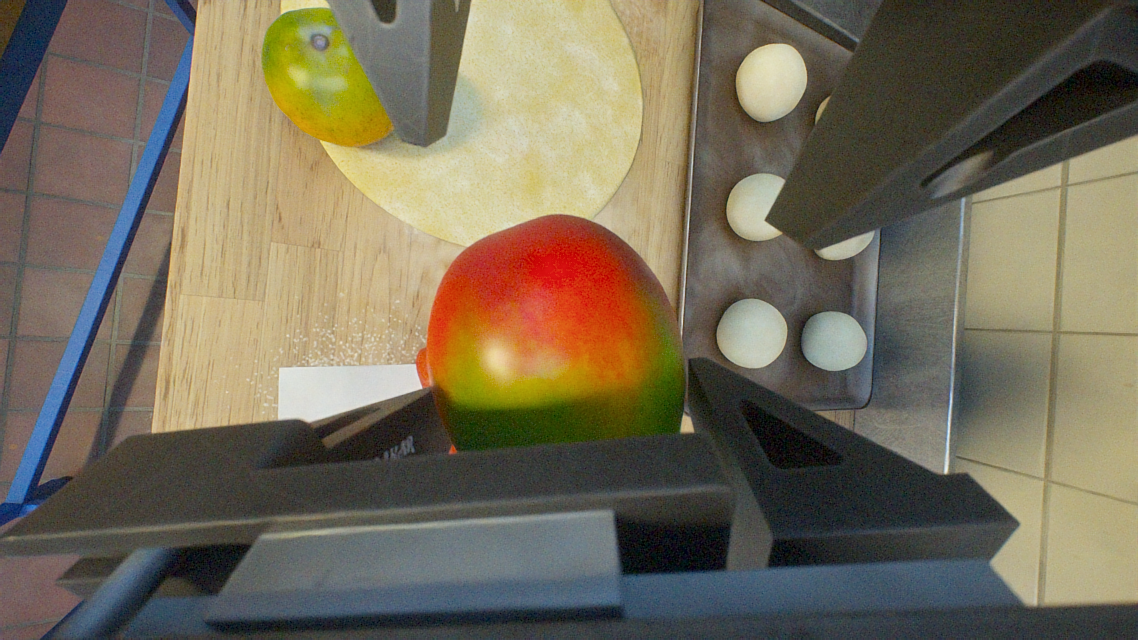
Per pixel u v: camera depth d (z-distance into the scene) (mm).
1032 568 381
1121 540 337
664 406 78
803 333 462
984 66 51
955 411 432
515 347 65
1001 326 415
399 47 56
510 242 76
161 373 237
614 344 69
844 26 501
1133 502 333
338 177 273
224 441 53
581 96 347
